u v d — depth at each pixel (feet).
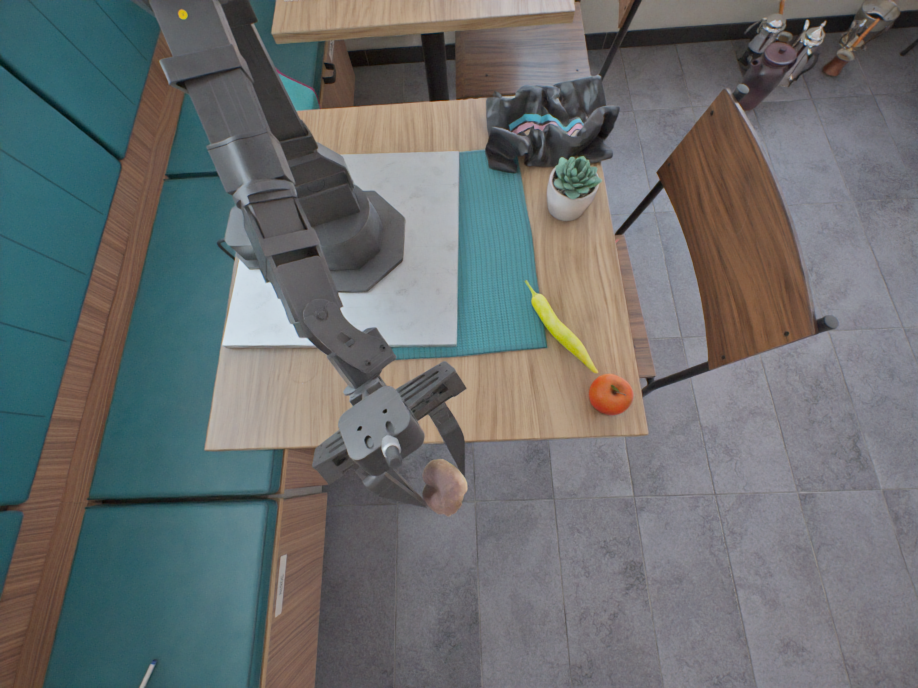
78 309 3.003
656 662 3.616
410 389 1.165
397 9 2.825
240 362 2.067
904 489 3.951
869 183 5.021
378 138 2.476
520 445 4.255
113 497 2.805
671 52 5.854
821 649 3.585
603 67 3.529
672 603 3.749
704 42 5.882
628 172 5.249
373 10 2.834
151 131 3.991
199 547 2.668
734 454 4.123
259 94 1.348
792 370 4.356
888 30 5.778
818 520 3.900
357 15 2.826
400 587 3.900
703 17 5.584
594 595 3.800
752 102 5.310
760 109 5.457
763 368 4.384
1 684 2.564
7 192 2.598
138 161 3.817
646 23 5.636
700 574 3.810
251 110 0.891
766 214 1.999
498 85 3.874
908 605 3.654
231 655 2.468
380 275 2.088
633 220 3.166
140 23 3.713
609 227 2.204
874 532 3.846
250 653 2.475
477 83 3.895
